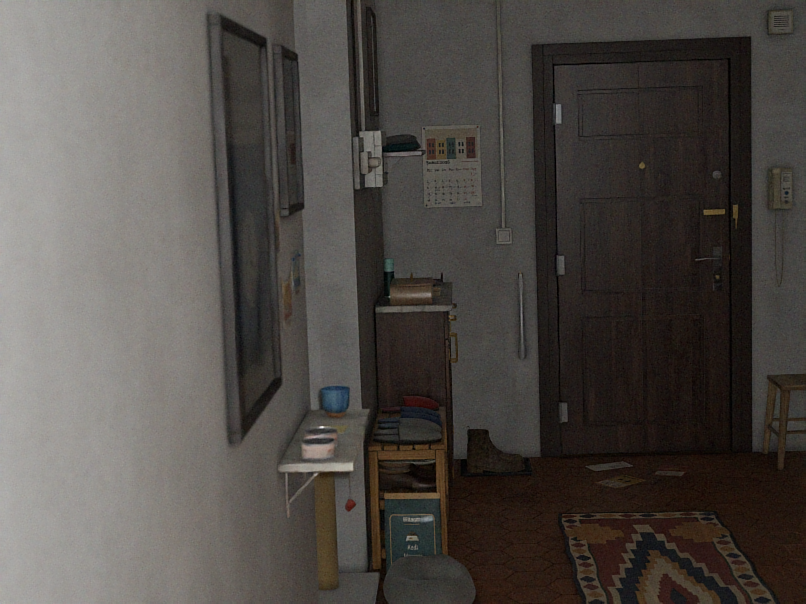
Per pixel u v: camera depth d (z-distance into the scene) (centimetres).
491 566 520.6
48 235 127.2
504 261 684.2
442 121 676.9
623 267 682.5
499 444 695.9
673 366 687.6
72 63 136.9
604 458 687.5
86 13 142.7
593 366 689.3
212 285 210.5
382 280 668.4
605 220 680.0
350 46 505.5
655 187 676.9
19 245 118.8
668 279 682.3
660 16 666.2
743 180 672.7
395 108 677.1
